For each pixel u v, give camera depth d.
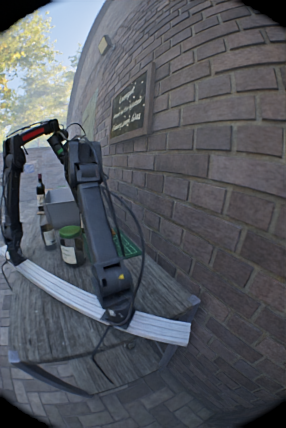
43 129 0.465
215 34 0.188
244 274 0.300
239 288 0.317
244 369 0.243
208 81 0.291
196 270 0.441
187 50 0.299
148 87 0.481
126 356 0.671
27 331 0.219
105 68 1.006
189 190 0.443
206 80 0.295
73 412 0.240
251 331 0.261
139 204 0.719
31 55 4.956
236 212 0.315
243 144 0.270
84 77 2.237
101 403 0.369
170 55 0.365
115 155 0.918
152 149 0.568
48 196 1.001
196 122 0.368
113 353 0.681
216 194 0.356
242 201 0.298
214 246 0.385
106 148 1.043
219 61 0.233
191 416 0.275
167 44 0.354
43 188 1.006
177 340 0.256
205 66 0.276
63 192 1.120
